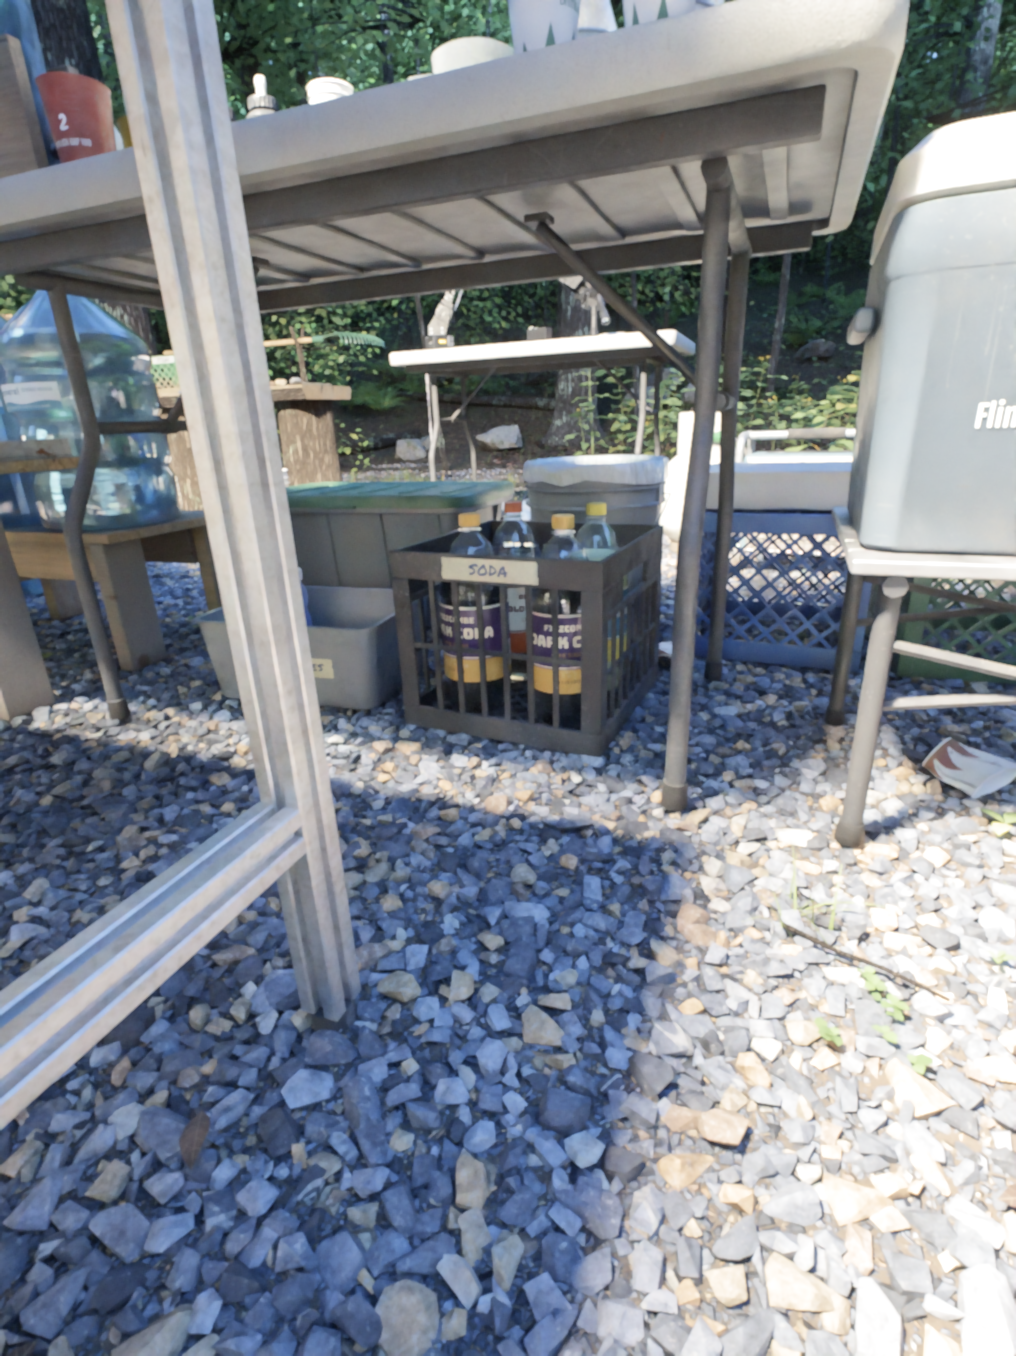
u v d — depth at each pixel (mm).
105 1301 381
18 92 838
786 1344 360
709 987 580
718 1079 498
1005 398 571
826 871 721
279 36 8151
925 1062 493
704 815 817
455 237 1001
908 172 553
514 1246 402
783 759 960
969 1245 392
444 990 588
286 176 733
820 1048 524
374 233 963
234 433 383
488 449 8998
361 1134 467
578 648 979
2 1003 317
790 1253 392
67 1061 323
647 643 1148
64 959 343
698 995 566
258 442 405
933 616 941
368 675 1129
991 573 595
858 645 1221
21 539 1372
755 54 511
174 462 4009
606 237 1001
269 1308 380
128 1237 413
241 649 438
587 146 624
